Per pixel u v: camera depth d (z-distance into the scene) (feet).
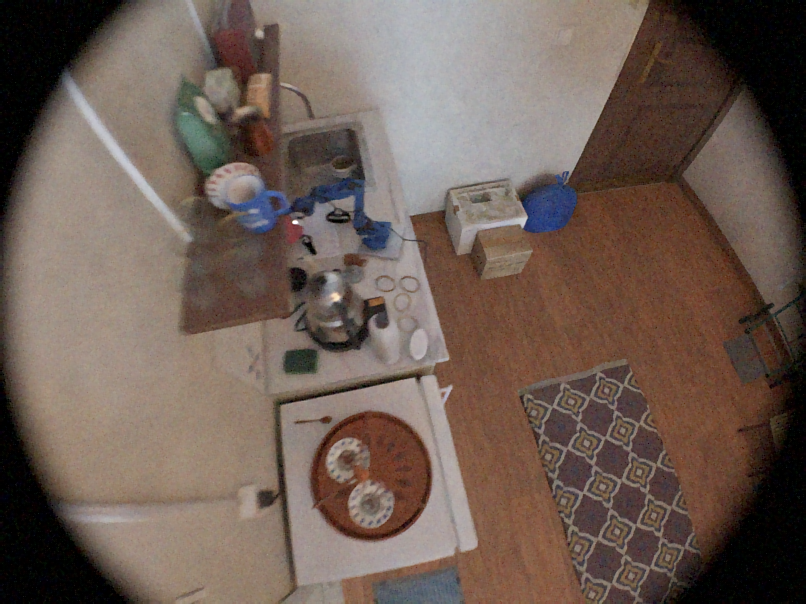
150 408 1.679
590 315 6.931
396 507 3.051
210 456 2.161
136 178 1.866
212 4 3.571
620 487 5.483
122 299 1.625
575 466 5.670
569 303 7.059
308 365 3.416
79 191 1.406
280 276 2.274
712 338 6.638
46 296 1.153
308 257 3.161
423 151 6.335
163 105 2.297
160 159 2.189
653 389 6.223
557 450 5.791
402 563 2.851
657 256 7.552
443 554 2.878
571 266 7.455
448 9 4.267
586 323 6.855
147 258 1.900
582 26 4.704
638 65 5.357
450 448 3.293
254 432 2.970
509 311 7.000
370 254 4.075
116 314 1.562
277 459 3.381
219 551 1.957
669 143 7.246
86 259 1.411
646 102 6.160
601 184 8.180
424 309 3.789
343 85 4.947
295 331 3.696
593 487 5.507
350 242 4.204
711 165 7.468
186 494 1.800
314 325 3.286
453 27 4.492
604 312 6.955
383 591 4.908
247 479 2.616
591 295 7.133
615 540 5.117
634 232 7.856
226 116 2.745
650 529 5.149
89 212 1.464
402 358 3.546
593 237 7.796
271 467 3.174
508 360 6.548
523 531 5.267
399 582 4.966
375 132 5.092
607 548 5.070
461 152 6.532
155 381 1.771
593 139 6.765
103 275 1.511
